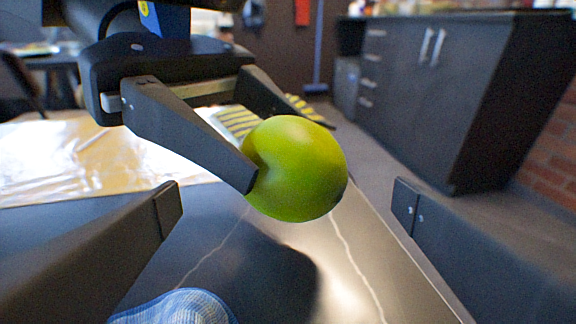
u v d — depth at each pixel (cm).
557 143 120.2
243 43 242.2
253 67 19.4
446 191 140.3
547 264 5.2
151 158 29.9
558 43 100.5
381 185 149.2
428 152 141.1
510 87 107.0
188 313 11.8
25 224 20.5
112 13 16.4
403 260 17.3
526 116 118.1
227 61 18.2
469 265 7.1
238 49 19.4
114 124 14.1
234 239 19.0
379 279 16.0
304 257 17.5
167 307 12.9
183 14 16.2
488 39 101.5
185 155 13.3
